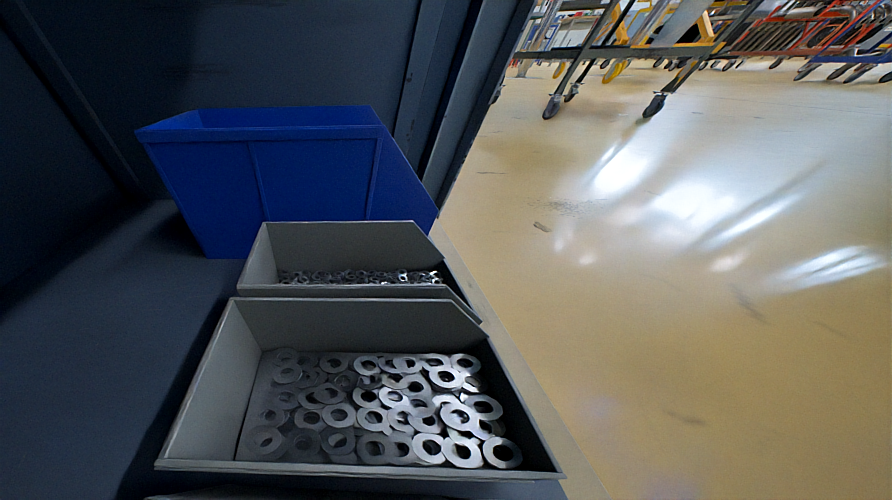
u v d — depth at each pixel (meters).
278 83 0.288
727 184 0.668
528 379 0.201
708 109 1.487
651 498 0.204
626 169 0.769
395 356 0.179
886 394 0.261
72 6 0.243
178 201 0.225
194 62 0.275
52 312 0.232
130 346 0.202
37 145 0.290
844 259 0.425
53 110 0.305
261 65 0.275
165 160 0.196
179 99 0.304
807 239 0.471
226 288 0.251
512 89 2.550
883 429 0.237
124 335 0.210
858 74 2.223
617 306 0.358
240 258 0.287
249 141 0.182
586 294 0.377
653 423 0.245
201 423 0.100
